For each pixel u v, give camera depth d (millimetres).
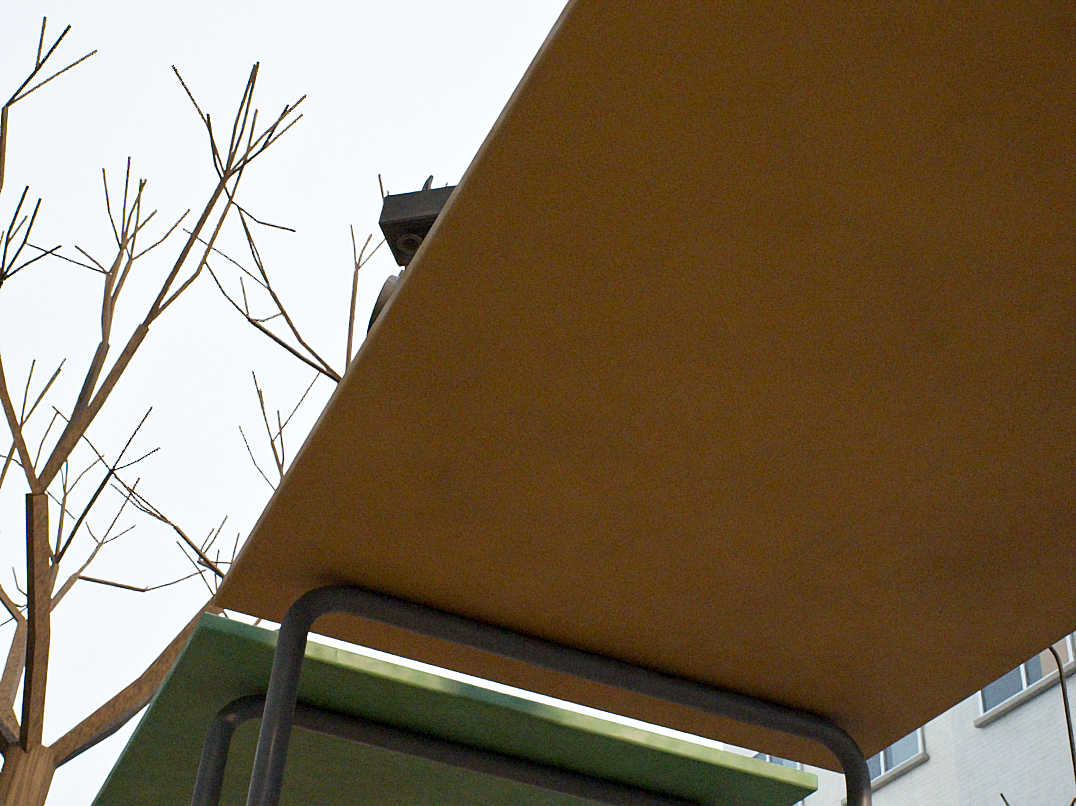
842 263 840
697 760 1372
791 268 846
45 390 8799
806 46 722
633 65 739
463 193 818
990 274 839
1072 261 826
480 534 1089
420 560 1124
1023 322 868
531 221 831
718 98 752
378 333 917
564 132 777
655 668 1234
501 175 804
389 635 1220
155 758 1454
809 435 969
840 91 742
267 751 1050
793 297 865
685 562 1101
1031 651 1173
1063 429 946
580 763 1393
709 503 1038
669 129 770
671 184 801
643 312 885
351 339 7503
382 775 1446
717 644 1196
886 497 1018
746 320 884
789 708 1275
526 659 1192
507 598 1160
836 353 902
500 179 807
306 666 1274
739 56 730
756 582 1117
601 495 1039
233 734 1395
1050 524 1031
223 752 1268
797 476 1006
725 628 1174
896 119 754
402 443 1006
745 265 847
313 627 1218
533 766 1387
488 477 1031
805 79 738
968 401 930
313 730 1325
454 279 873
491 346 919
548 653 1195
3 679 7047
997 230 811
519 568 1123
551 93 757
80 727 6401
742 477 1011
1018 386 915
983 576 1090
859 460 987
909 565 1085
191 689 1326
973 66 724
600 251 846
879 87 739
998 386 916
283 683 1083
